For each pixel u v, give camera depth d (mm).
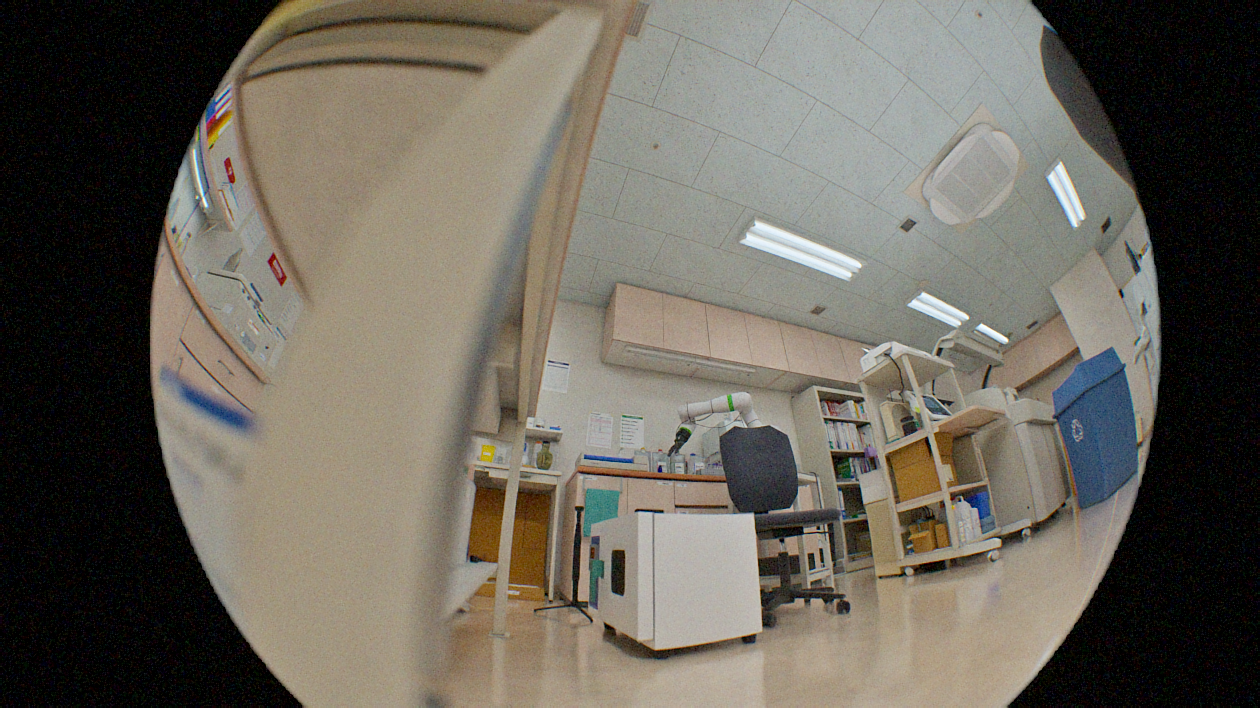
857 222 2614
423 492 80
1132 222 1600
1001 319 3699
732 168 2274
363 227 84
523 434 1301
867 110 1832
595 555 1254
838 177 2282
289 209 381
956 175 2078
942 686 306
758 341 3450
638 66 1708
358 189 382
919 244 2759
